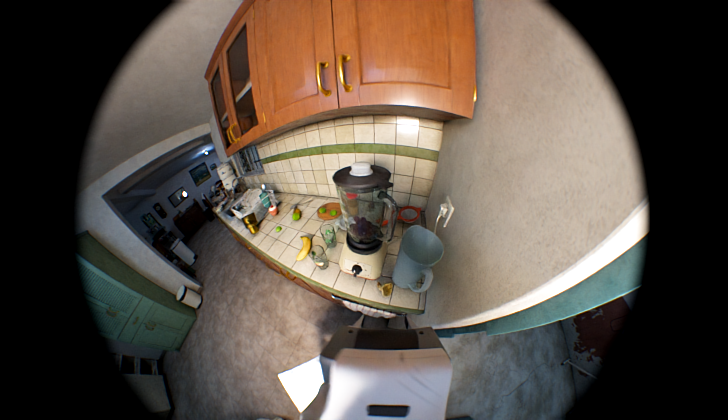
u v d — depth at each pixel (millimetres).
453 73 99
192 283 671
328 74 176
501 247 108
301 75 179
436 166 530
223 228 2078
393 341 85
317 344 747
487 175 155
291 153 741
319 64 138
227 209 1015
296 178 890
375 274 407
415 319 373
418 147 507
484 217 166
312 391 164
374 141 561
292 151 727
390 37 78
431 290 346
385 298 384
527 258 56
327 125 556
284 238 623
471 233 207
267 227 699
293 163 798
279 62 136
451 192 349
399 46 92
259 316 858
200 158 1789
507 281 78
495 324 99
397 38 76
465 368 345
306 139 647
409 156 552
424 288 262
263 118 295
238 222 766
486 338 481
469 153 218
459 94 129
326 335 828
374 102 216
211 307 693
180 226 1367
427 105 182
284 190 1035
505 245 100
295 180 907
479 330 136
